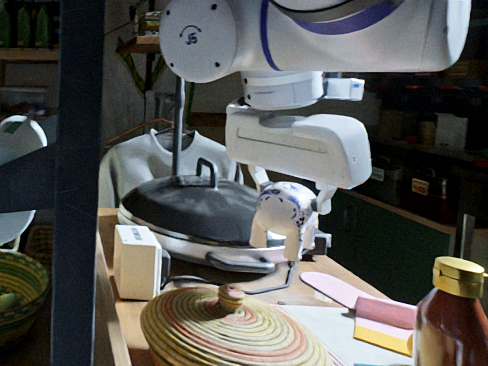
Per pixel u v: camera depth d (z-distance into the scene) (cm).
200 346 50.7
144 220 97.9
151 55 180.8
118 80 195.7
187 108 195.7
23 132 49.1
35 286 77.6
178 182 105.7
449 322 40.7
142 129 196.9
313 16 33.4
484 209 176.4
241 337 51.1
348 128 52.8
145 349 65.6
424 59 36.1
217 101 327.7
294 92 56.1
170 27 50.1
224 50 45.5
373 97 315.7
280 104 57.0
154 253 79.1
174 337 52.9
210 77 47.8
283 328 53.5
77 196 30.9
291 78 55.8
